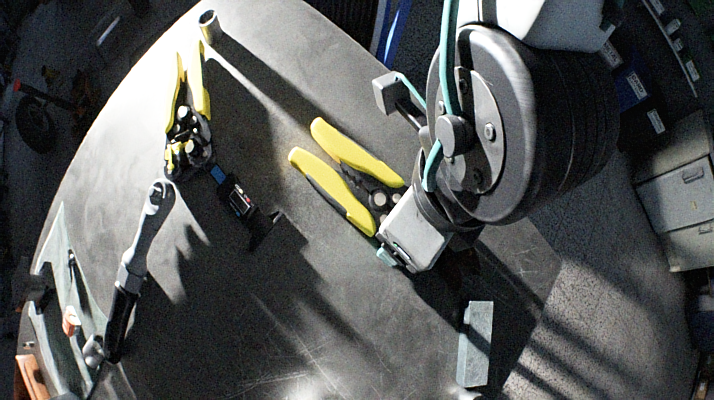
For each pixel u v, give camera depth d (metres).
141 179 0.274
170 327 0.257
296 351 0.292
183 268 0.274
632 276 1.578
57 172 0.769
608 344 1.414
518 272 0.372
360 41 1.174
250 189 0.311
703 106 1.044
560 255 1.407
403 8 0.579
